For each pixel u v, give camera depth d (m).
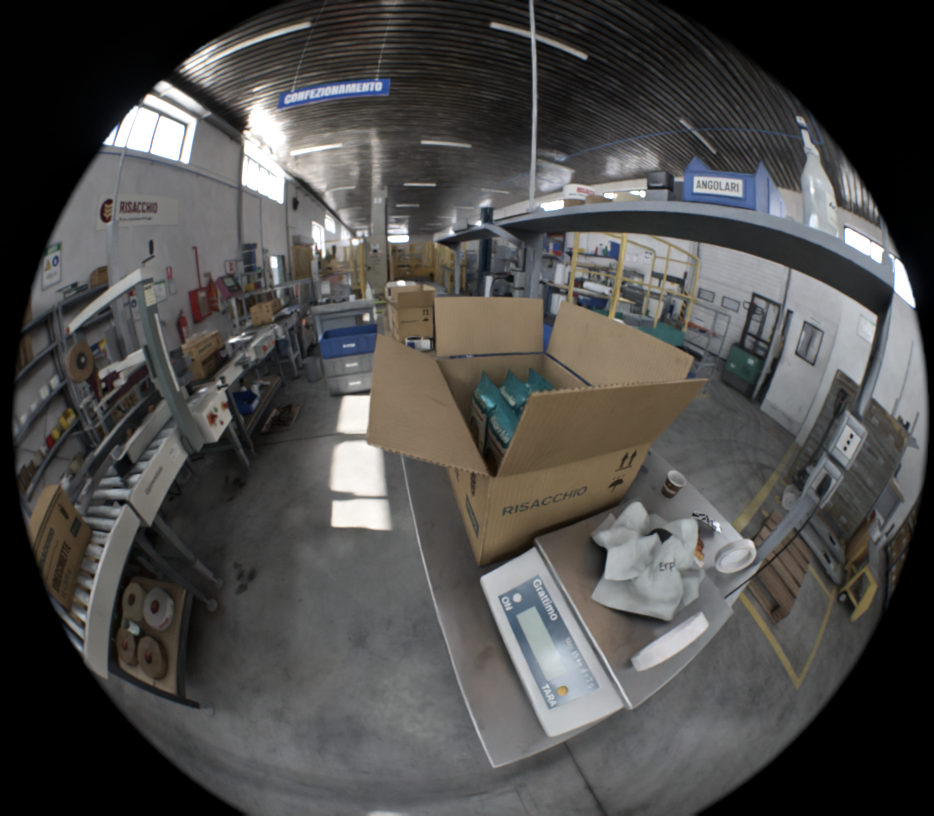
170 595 0.573
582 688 0.218
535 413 0.228
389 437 0.275
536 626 0.311
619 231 0.667
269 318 2.603
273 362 2.877
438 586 0.417
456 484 0.559
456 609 0.382
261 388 2.339
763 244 0.229
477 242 15.453
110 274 0.475
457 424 0.391
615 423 0.289
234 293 1.379
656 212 0.357
